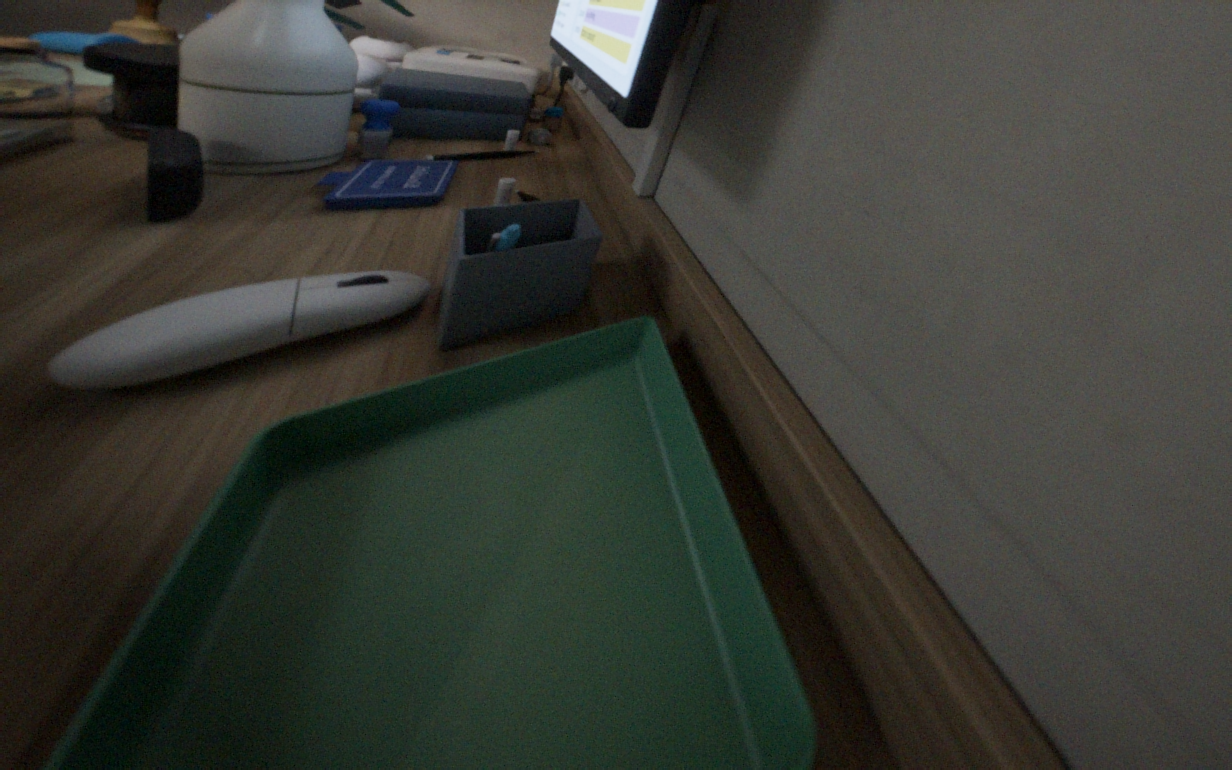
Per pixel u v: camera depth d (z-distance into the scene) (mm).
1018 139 143
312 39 329
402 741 104
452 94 493
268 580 125
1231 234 100
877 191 188
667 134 378
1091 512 112
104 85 420
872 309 179
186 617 111
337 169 374
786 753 110
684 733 116
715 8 353
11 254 211
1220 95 106
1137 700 99
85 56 311
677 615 140
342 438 162
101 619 112
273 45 311
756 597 134
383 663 115
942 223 160
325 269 254
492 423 187
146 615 100
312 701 107
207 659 109
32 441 144
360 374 196
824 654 141
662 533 162
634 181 401
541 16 966
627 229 387
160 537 129
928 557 143
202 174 266
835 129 216
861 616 138
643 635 133
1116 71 124
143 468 144
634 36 215
